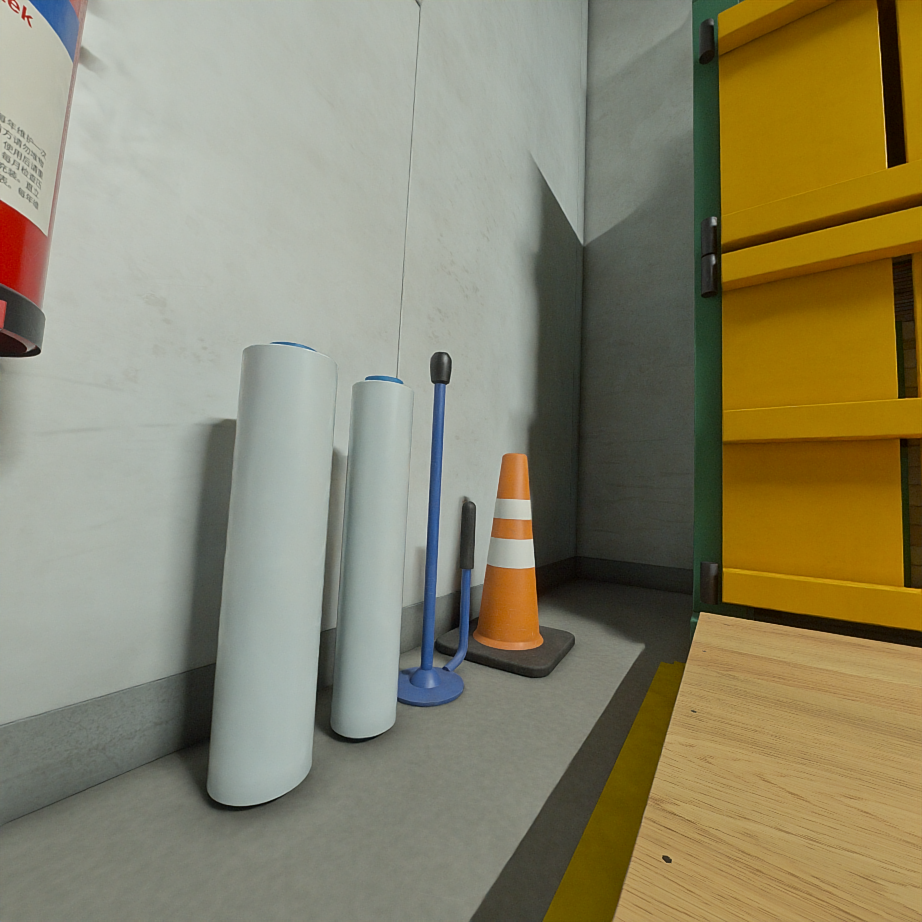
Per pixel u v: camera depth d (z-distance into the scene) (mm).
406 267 887
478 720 621
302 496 453
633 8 1930
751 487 887
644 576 1692
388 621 565
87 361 443
